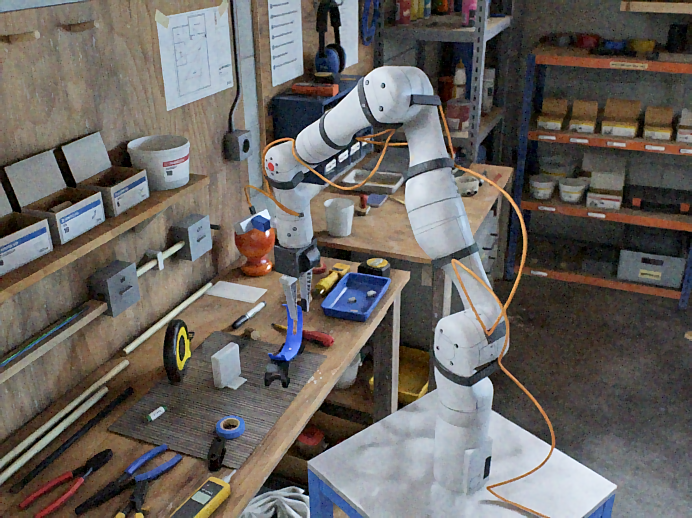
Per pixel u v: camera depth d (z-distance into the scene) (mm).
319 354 1591
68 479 1231
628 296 3606
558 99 3449
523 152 3458
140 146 1550
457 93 3275
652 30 3423
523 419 2718
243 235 1895
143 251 1647
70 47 1337
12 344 1319
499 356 1104
